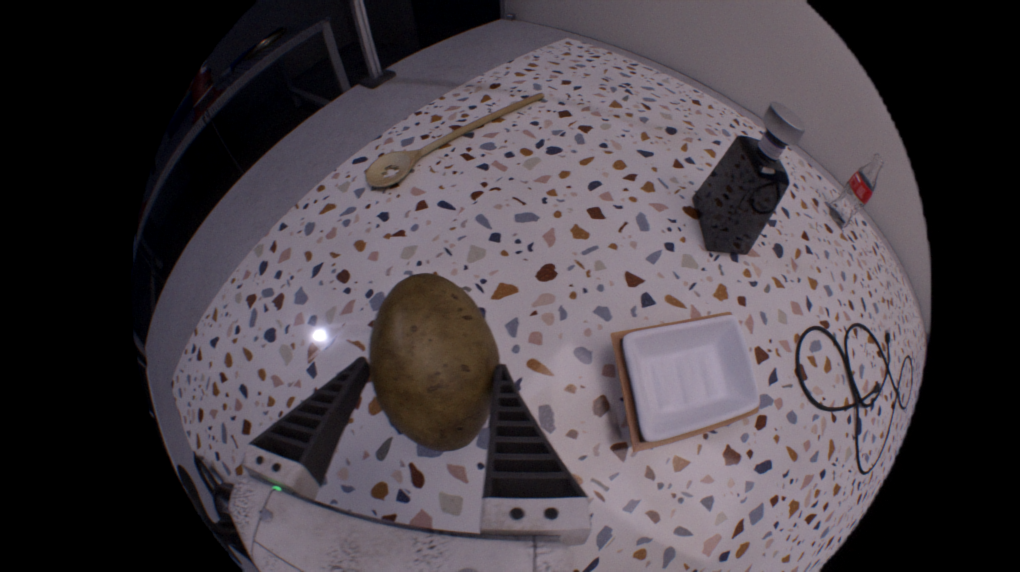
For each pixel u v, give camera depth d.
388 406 0.141
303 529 0.063
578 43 0.586
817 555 0.152
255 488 0.069
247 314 0.302
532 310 0.309
